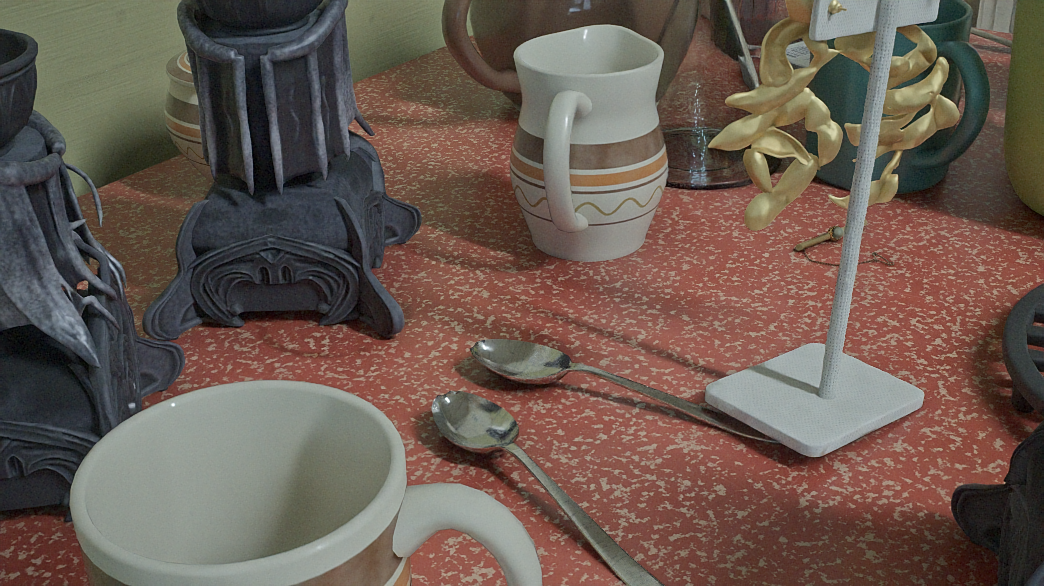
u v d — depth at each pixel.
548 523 0.445
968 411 0.501
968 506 0.429
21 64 0.401
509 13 0.750
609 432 0.494
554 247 0.624
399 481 0.315
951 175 0.707
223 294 0.565
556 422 0.501
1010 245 0.629
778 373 0.512
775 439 0.474
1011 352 0.505
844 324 0.482
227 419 0.357
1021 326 0.522
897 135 0.485
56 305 0.422
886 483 0.461
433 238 0.650
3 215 0.404
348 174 0.582
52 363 0.434
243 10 0.519
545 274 0.612
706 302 0.584
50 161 0.418
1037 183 0.640
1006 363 0.506
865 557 0.426
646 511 0.450
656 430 0.494
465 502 0.317
